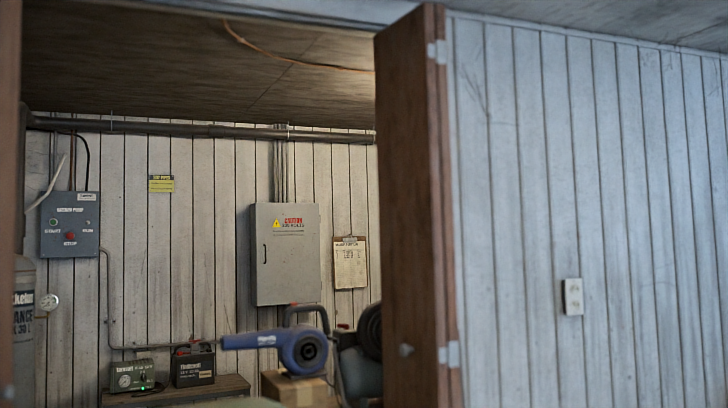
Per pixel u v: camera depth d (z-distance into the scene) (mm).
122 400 2771
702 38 2278
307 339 1936
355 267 3640
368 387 2001
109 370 3061
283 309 3406
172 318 3209
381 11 1819
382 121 1798
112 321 3070
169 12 1817
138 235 3177
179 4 1596
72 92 2691
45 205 2894
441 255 1553
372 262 3719
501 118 1977
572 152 2089
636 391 2113
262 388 2031
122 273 3128
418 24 1625
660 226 2235
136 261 3161
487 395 1858
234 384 3037
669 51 2344
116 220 3139
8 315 1349
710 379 2273
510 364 1904
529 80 2040
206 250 3315
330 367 3546
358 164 3740
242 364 3338
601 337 2068
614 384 2068
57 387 2958
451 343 1541
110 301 3054
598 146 2138
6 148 1329
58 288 3000
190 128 3196
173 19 1873
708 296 2309
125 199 3167
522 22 2051
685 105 2348
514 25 2025
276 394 1835
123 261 3142
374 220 3751
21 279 2408
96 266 3081
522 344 1930
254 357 3369
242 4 1645
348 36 2075
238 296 3363
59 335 2983
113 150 3164
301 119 3406
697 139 2364
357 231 3697
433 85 1590
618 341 2099
